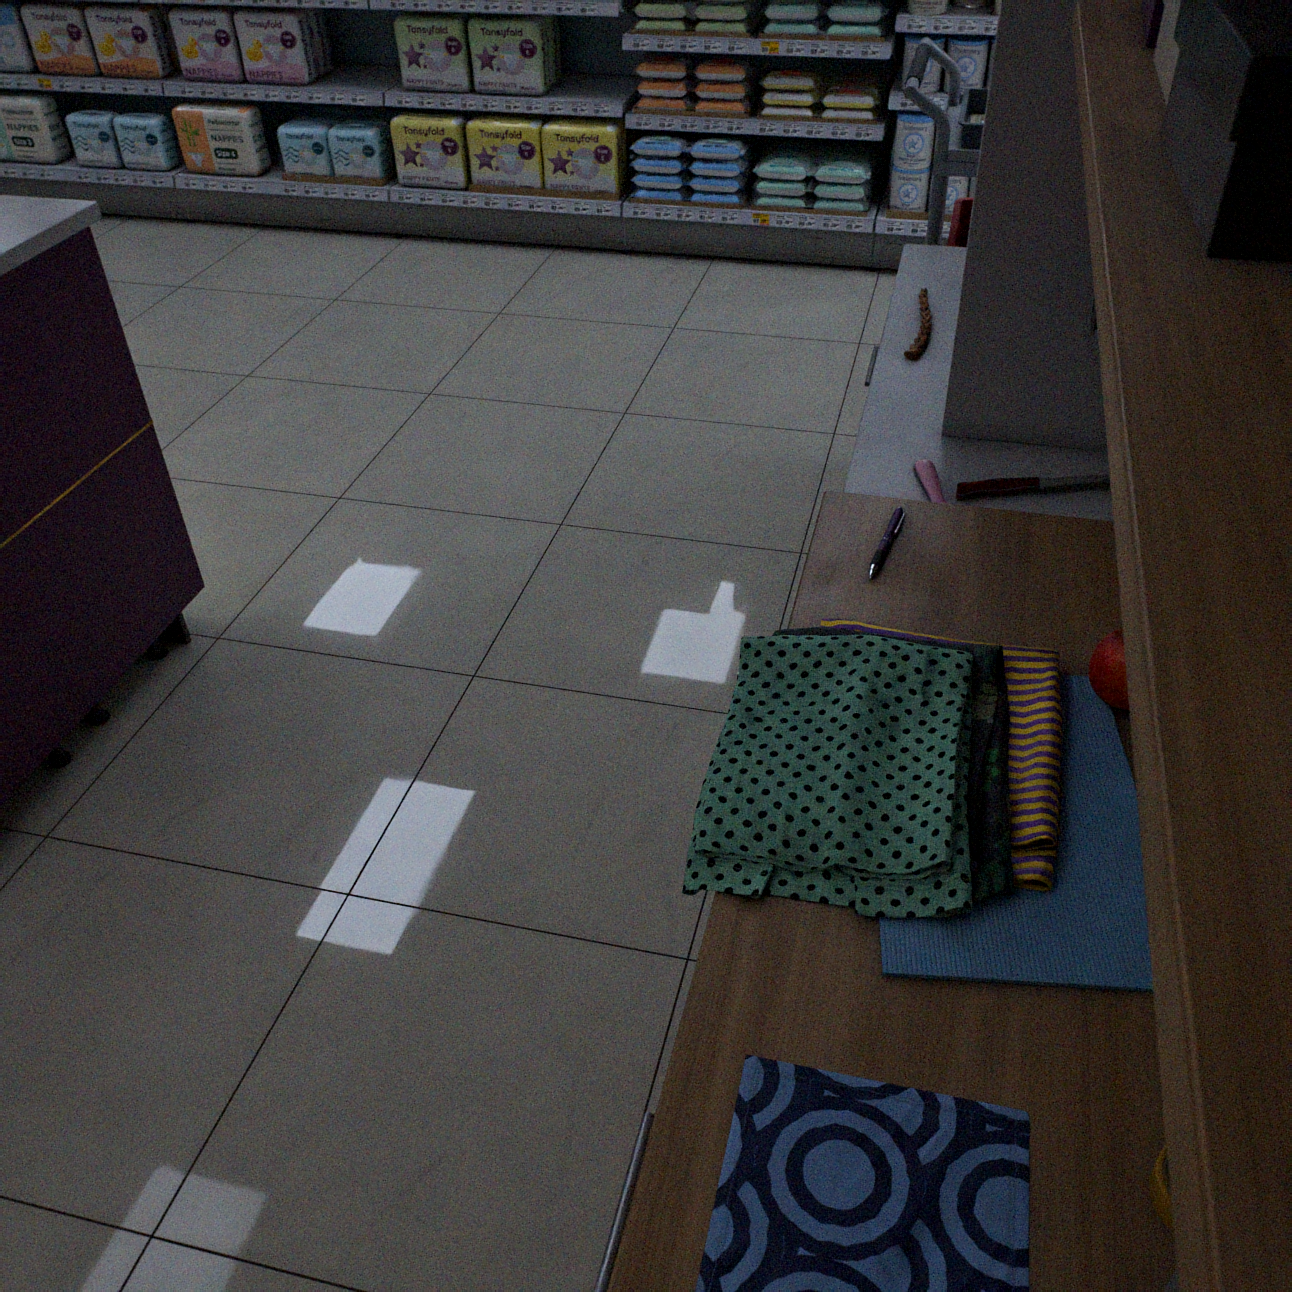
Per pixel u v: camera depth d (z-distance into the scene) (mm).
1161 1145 736
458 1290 1542
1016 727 1012
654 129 4144
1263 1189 206
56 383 2093
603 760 2305
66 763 2323
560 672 2515
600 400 3484
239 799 2242
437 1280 1552
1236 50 511
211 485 3148
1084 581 1200
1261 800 278
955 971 833
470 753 2327
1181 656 320
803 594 1192
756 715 1021
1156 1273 676
